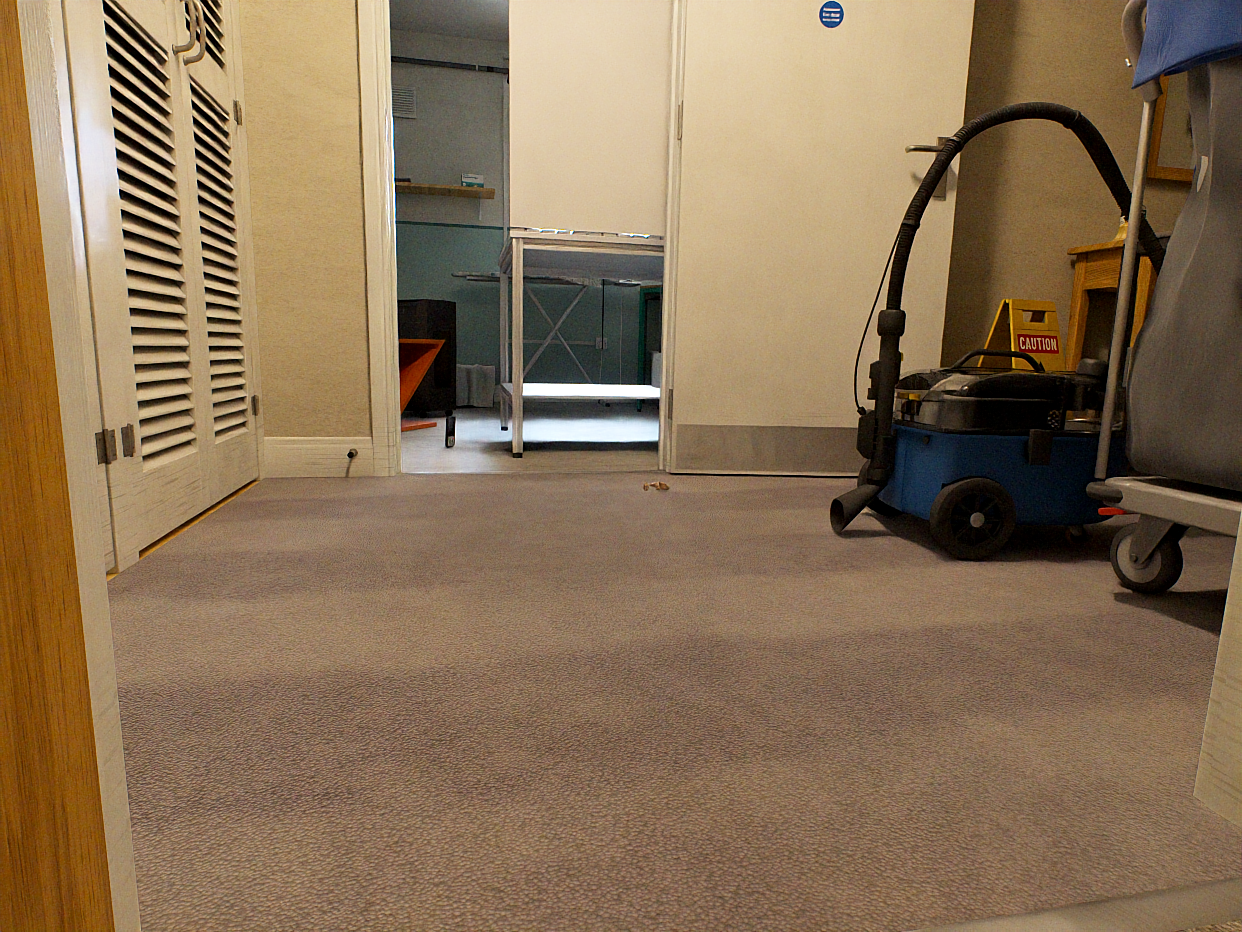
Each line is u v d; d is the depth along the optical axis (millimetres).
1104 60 2527
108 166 1229
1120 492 1179
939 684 896
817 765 713
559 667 918
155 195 1452
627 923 510
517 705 817
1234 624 639
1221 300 1047
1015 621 1119
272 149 2026
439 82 4994
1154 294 1162
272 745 724
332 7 1999
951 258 2528
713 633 1041
